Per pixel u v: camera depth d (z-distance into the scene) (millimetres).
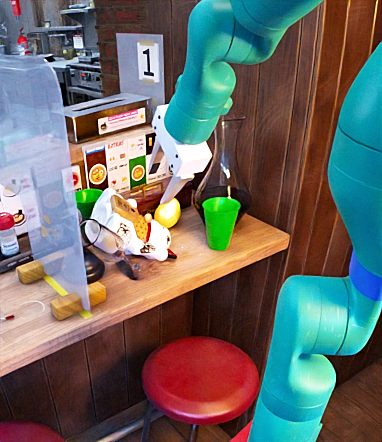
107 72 2474
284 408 562
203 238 1058
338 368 1702
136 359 1572
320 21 705
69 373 1443
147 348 1566
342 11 703
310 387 528
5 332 884
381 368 1870
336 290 457
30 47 5296
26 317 911
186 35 1006
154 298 930
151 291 924
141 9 1973
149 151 1153
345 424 1689
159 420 1825
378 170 308
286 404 556
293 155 922
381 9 738
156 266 991
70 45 4659
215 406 1060
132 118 1106
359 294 440
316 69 768
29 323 895
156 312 1476
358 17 727
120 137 1088
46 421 1529
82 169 1099
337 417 1718
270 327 1253
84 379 1497
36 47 4922
